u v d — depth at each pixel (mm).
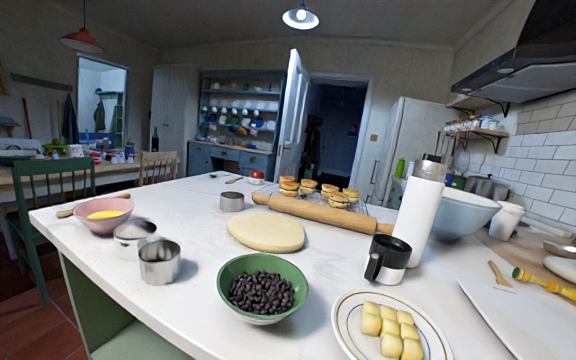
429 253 443
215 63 3300
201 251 346
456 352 196
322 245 430
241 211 552
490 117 1296
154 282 247
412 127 1945
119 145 4283
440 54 2176
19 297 955
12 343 769
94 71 4413
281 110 2931
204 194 643
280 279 268
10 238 1162
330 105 7323
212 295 254
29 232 863
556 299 307
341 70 2645
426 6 1567
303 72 2429
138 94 3515
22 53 1930
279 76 2752
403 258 302
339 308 241
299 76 2365
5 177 822
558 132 831
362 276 337
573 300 309
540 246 558
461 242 525
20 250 1045
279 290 246
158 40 3185
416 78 2336
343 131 7323
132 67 3251
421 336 210
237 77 3182
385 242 366
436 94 2284
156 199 539
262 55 2992
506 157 1133
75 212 306
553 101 877
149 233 344
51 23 2072
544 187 851
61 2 2048
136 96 3487
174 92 3150
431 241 513
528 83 809
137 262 285
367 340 206
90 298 418
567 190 756
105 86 4544
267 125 3101
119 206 390
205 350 181
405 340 188
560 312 253
